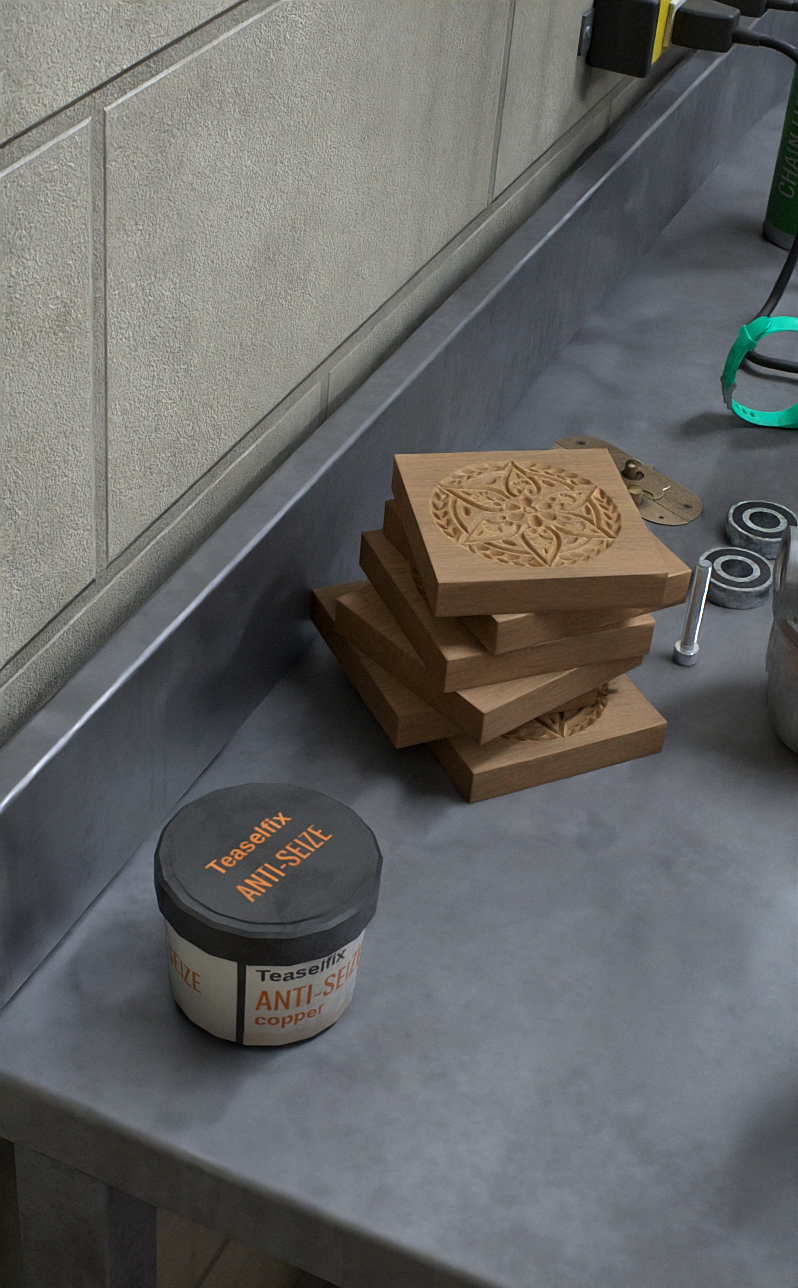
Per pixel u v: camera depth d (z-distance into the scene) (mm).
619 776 902
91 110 670
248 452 892
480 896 834
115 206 707
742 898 845
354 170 900
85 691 764
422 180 985
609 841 867
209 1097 738
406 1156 723
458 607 835
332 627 922
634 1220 708
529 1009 785
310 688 936
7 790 716
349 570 977
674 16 1171
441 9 935
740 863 862
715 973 808
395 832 861
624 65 1163
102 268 713
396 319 1015
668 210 1356
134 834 830
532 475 899
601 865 854
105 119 681
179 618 806
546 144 1155
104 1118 727
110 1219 810
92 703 759
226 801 764
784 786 905
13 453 697
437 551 843
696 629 961
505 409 1141
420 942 810
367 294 966
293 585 911
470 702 850
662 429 1149
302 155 842
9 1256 931
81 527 764
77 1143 740
